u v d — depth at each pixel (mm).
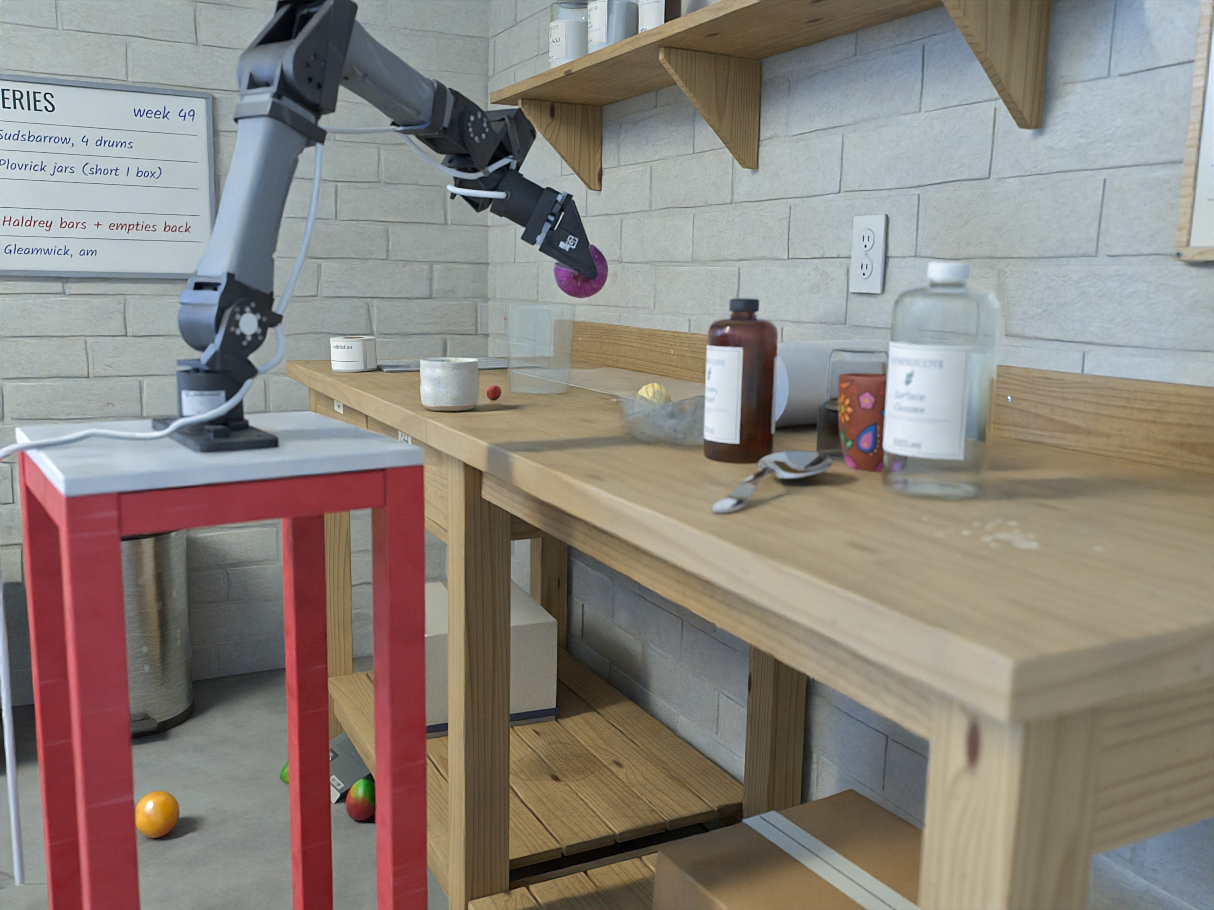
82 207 2517
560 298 2581
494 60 2882
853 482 1030
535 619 2117
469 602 1457
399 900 1074
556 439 1263
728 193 1913
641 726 2128
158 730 2486
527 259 2749
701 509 895
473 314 3004
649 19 1896
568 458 1132
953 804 648
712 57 1752
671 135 2077
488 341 3035
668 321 2126
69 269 2524
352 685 2309
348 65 1122
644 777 1911
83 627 867
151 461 919
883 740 1621
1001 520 876
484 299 3016
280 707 2651
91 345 2581
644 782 1892
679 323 2088
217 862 1953
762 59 1799
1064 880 634
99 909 907
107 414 2618
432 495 1559
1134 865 1246
